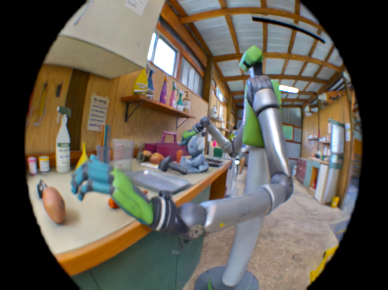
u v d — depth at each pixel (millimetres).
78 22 232
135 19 516
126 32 500
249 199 339
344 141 1911
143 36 609
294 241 1336
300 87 3915
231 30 1931
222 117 4455
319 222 1575
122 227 279
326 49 1356
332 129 2102
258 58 680
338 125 2004
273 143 450
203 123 1031
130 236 279
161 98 1197
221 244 1499
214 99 3511
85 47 367
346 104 1632
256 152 715
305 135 5333
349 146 1621
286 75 3189
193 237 269
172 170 902
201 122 1037
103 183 191
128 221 309
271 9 1150
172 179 676
